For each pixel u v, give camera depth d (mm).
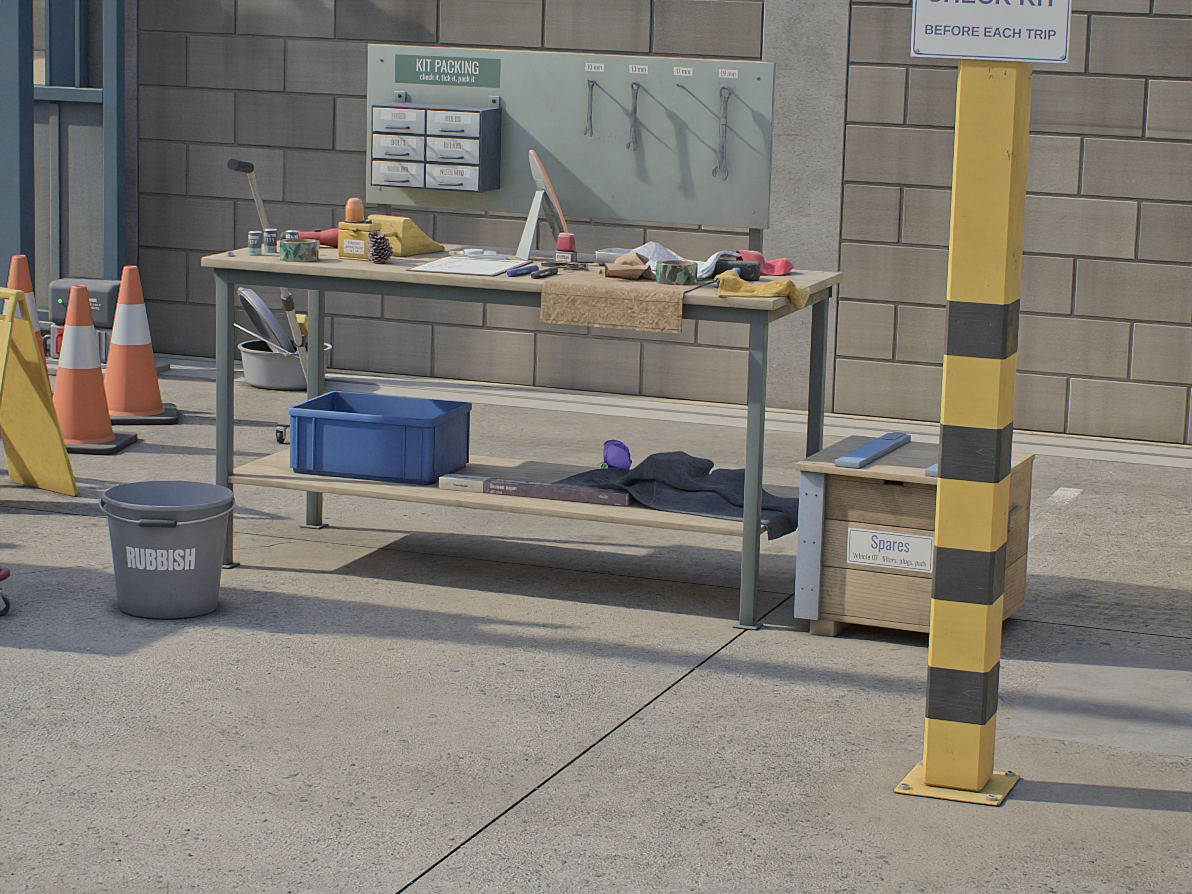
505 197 7432
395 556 7462
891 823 5373
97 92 10260
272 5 10257
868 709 6143
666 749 5809
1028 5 5254
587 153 7332
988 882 5057
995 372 5395
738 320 6693
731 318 6698
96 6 10506
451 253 7352
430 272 6956
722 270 6970
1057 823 5399
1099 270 9373
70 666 6307
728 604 7043
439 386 10101
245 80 10344
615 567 7407
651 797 5491
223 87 10379
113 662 6351
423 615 6850
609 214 7339
